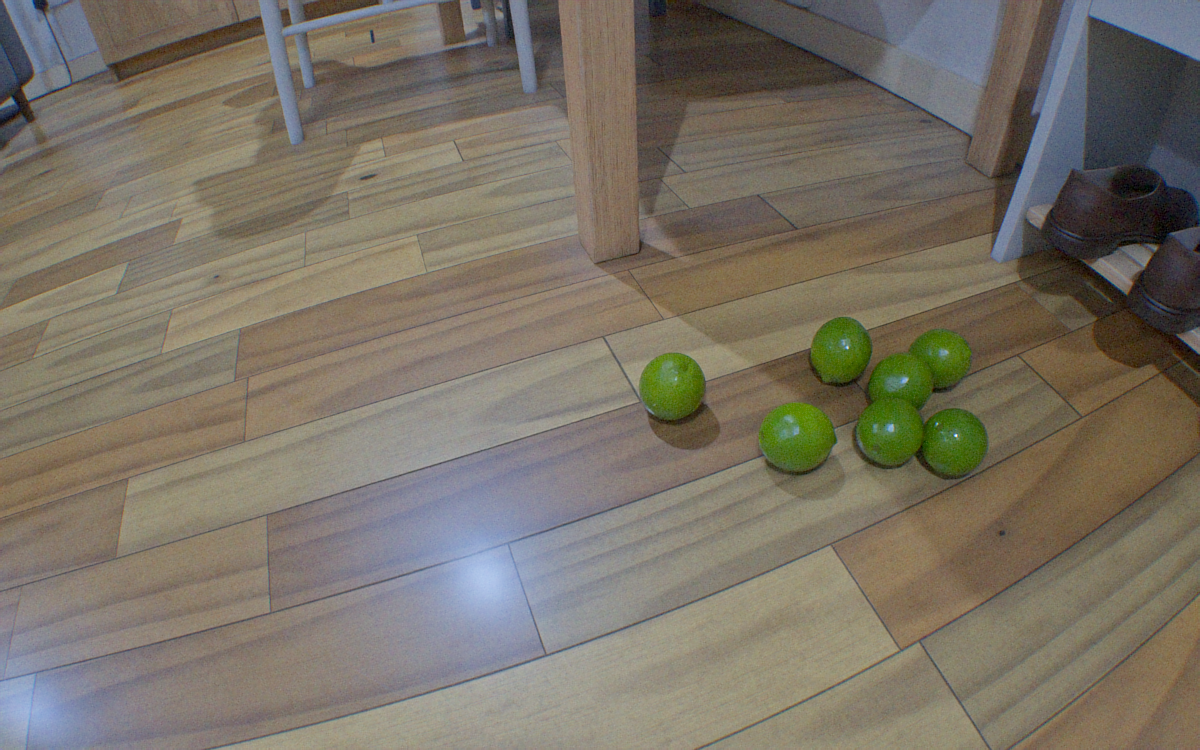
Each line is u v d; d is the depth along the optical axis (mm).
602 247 670
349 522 464
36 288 768
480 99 1087
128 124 1301
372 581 427
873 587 402
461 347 599
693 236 714
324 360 599
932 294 622
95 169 1100
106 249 824
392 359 593
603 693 366
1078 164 587
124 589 420
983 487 450
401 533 456
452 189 833
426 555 442
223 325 654
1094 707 319
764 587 410
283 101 962
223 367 602
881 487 459
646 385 492
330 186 878
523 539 448
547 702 363
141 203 929
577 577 425
